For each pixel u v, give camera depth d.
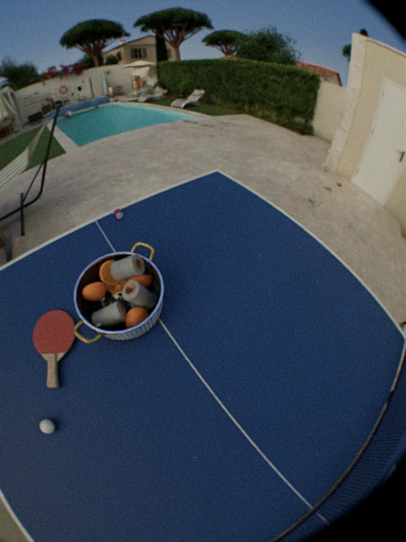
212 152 2.960
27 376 0.419
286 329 0.448
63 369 0.440
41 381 0.413
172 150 3.084
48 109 9.687
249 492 0.169
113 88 11.225
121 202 2.178
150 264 0.529
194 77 6.602
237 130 3.904
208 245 0.680
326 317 0.437
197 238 0.706
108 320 0.457
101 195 2.323
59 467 0.248
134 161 2.891
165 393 0.391
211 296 0.553
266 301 0.516
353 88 1.150
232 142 3.302
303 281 0.536
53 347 0.467
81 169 2.934
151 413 0.360
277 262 0.600
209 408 0.353
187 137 3.533
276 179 2.334
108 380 0.421
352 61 0.837
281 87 4.013
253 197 0.849
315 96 3.290
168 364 0.440
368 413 0.179
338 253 1.254
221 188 0.909
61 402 0.377
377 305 0.394
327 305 0.461
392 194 1.382
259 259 0.618
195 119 4.642
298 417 0.278
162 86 9.452
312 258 0.589
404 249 1.221
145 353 0.464
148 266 0.544
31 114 9.608
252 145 3.214
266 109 4.942
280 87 4.332
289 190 1.898
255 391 0.359
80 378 0.424
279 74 3.660
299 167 2.618
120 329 0.481
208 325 0.497
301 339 0.418
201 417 0.340
